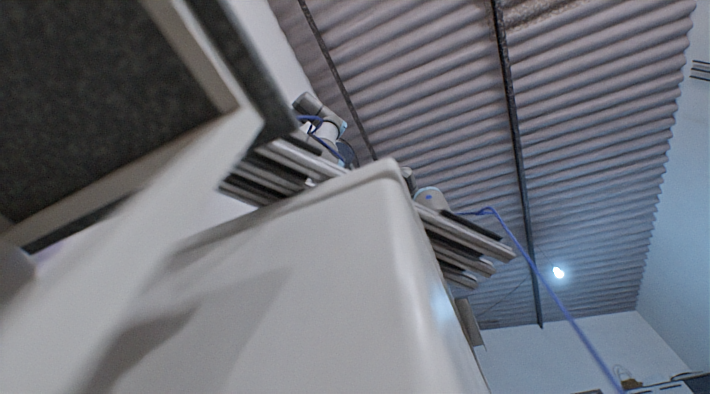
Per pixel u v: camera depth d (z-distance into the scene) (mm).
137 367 325
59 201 414
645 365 4357
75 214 390
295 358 247
